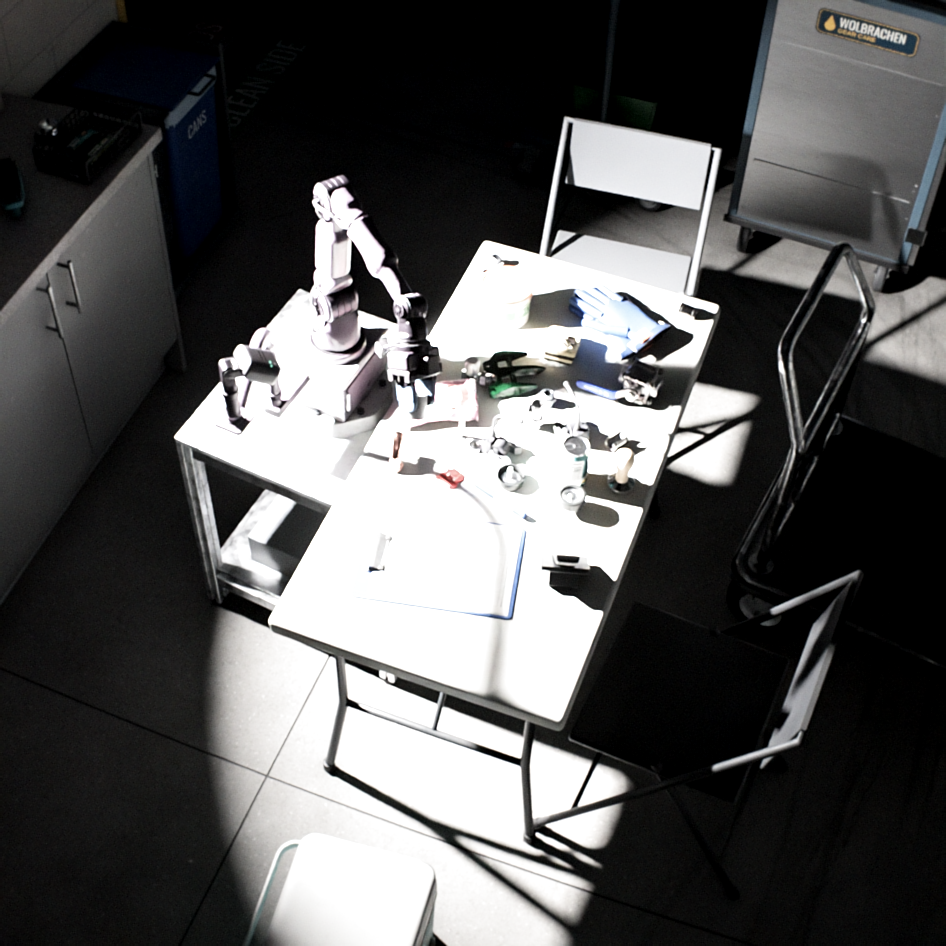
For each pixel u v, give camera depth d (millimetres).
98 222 3356
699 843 2962
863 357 4244
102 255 3427
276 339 3293
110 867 3090
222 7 5468
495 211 4639
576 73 4554
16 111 3473
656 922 3046
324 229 2752
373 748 3326
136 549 3690
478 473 2935
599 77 4824
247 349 2436
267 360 2445
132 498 3803
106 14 4102
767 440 4007
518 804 3238
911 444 3621
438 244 4521
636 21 5094
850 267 3202
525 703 2576
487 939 3013
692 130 4984
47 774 3239
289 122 4946
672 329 3234
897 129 3902
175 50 4092
